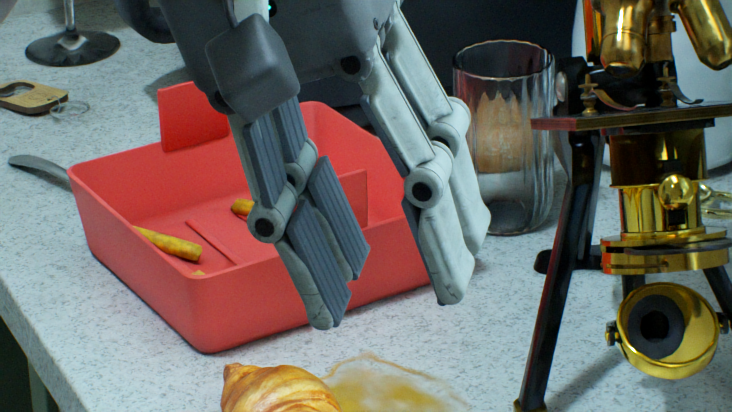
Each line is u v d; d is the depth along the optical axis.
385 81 0.829
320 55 0.820
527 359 1.191
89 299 1.344
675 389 1.215
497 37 1.569
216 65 0.767
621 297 1.316
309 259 0.878
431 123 0.864
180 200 1.432
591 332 1.278
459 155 0.873
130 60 1.708
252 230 0.875
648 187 1.111
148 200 1.420
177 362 1.267
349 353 1.268
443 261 0.858
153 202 1.422
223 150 1.442
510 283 1.339
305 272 0.879
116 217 1.321
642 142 1.106
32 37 1.764
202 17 0.826
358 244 0.918
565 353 1.257
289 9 0.813
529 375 1.183
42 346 1.301
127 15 1.566
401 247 1.311
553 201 1.442
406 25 0.854
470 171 0.879
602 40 1.086
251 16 0.768
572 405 1.204
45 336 1.303
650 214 1.112
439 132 0.863
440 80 1.558
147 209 1.421
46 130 1.588
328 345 1.278
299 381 1.151
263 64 0.760
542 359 1.184
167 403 1.225
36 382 1.451
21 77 1.685
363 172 1.278
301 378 1.155
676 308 1.142
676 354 1.122
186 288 1.250
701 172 1.114
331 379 1.242
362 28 0.811
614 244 1.113
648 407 1.199
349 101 1.531
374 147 1.409
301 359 1.264
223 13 0.822
